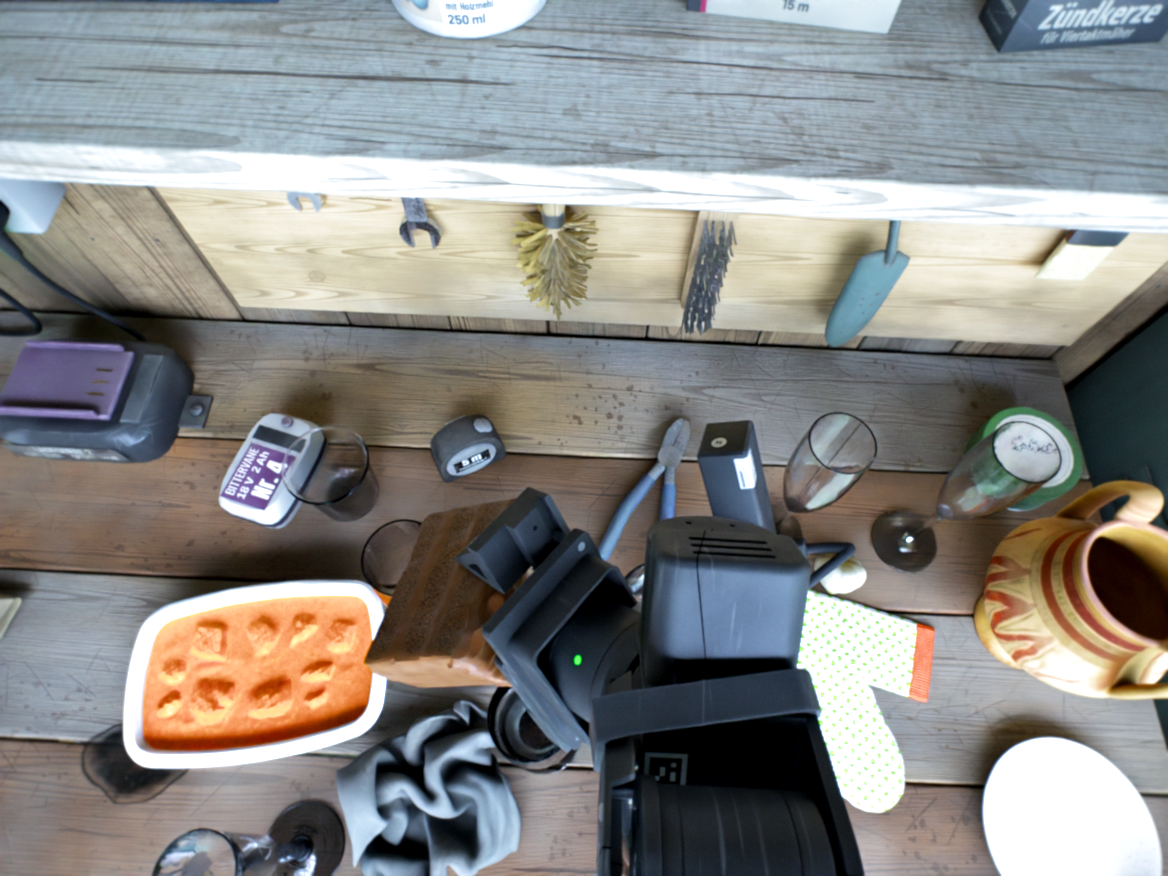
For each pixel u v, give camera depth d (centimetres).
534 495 34.7
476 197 31.5
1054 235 61.8
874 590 69.7
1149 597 60.6
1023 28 32.4
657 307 74.0
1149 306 73.3
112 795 60.7
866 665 66.2
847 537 72.1
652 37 33.5
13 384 71.3
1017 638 57.3
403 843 58.8
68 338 75.5
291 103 31.1
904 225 61.6
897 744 63.6
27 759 61.8
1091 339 79.1
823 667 65.7
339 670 62.7
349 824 55.4
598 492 73.8
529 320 80.7
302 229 65.5
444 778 60.1
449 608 36.1
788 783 24.5
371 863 56.3
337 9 34.0
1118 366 78.8
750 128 30.9
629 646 31.0
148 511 72.0
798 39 33.7
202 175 31.0
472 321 81.4
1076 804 61.1
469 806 59.8
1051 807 60.9
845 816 20.9
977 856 59.8
